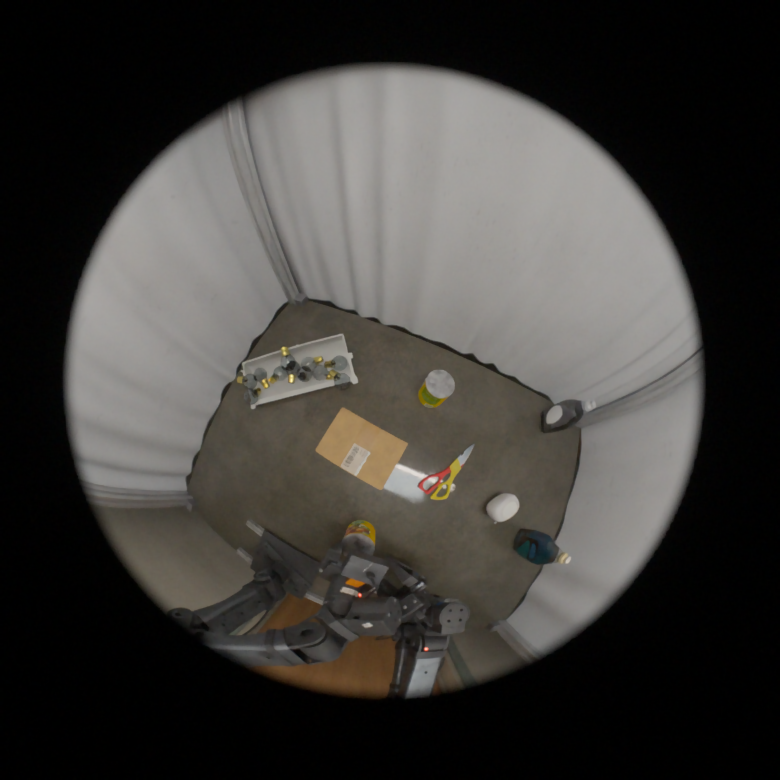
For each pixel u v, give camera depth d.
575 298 0.258
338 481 0.475
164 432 0.314
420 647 0.109
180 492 0.357
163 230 0.136
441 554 0.396
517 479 0.476
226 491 0.428
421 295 0.484
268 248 0.438
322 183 0.269
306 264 0.542
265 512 0.421
